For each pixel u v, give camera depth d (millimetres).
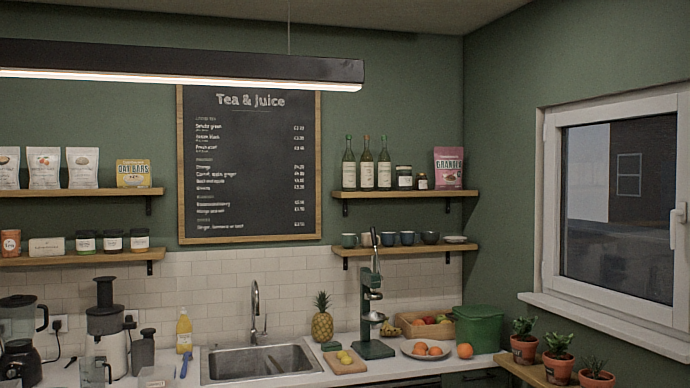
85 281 2424
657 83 1702
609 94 1940
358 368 2222
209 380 2140
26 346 2074
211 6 2400
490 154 2687
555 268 2263
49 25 2347
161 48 723
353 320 2812
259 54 762
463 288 2982
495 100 2635
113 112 2438
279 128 2650
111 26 2421
